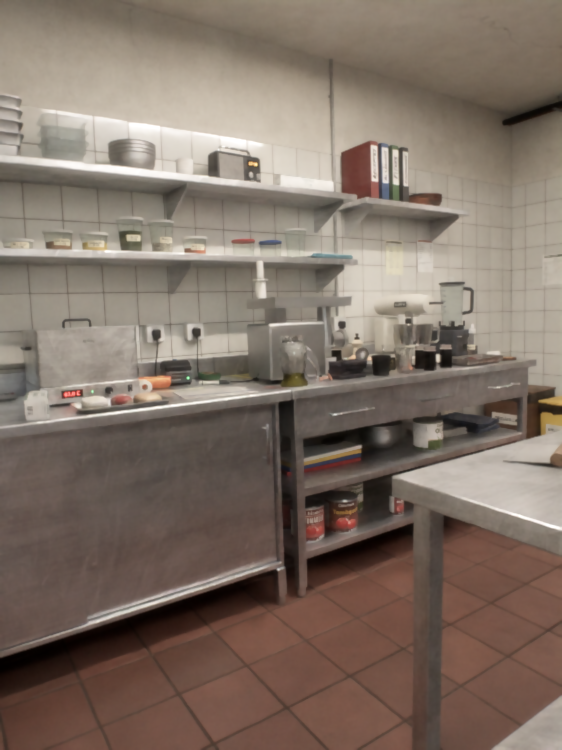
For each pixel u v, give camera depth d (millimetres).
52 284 2254
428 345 2903
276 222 2836
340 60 2950
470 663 1793
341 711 1597
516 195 3899
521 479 921
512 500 822
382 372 2472
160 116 2450
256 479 2145
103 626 2092
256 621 2101
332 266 2836
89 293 2341
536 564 2474
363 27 2601
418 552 972
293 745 1471
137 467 1871
